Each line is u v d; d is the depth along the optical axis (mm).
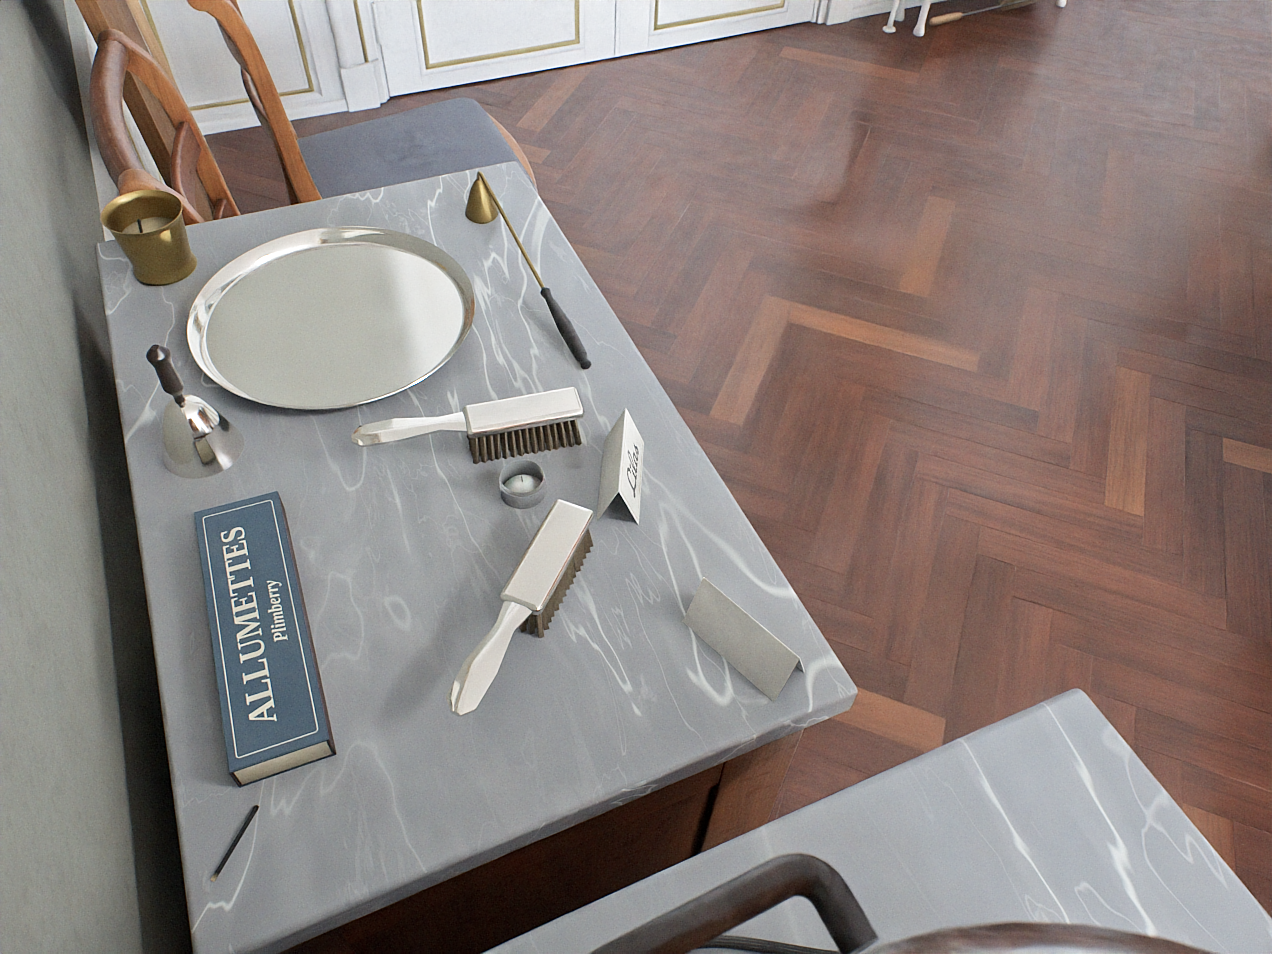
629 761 637
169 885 679
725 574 737
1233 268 2431
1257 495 1946
